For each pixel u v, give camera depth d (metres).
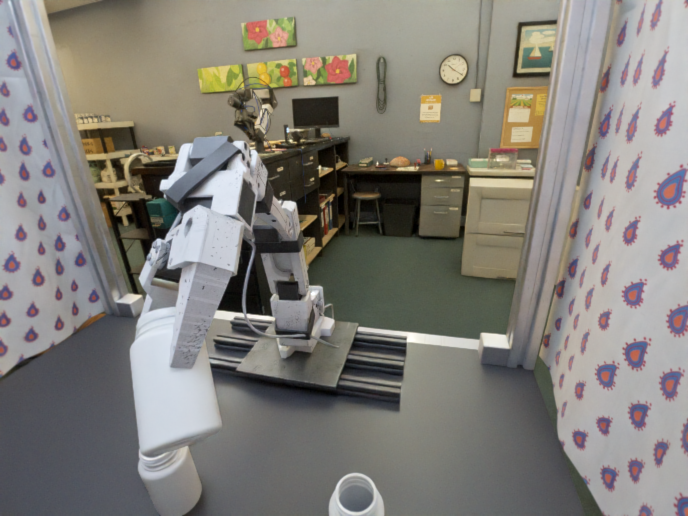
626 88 0.324
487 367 0.521
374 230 4.014
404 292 2.585
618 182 0.321
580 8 0.332
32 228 0.571
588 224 0.409
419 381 0.501
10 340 0.555
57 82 0.551
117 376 0.532
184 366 0.203
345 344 0.549
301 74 3.848
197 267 0.200
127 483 0.366
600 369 0.326
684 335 0.233
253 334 0.629
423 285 2.678
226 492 0.356
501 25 3.138
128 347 0.603
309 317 0.491
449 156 3.787
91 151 4.348
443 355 0.553
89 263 0.665
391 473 0.370
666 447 0.235
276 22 3.665
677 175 0.241
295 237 0.410
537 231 0.430
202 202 0.235
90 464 0.388
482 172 3.282
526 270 0.453
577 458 0.360
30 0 0.503
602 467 0.321
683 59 0.230
